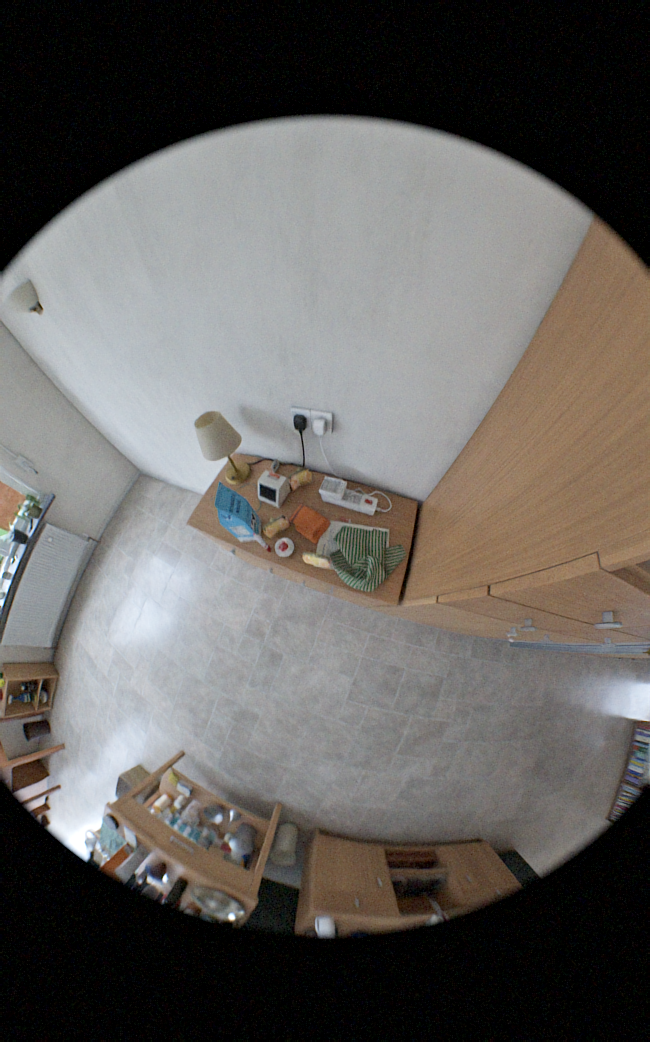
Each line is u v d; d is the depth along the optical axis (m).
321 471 0.833
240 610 1.288
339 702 1.028
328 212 0.114
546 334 0.141
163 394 0.638
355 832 0.532
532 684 0.919
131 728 0.797
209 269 0.213
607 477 0.086
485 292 0.160
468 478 0.404
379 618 1.259
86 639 1.070
